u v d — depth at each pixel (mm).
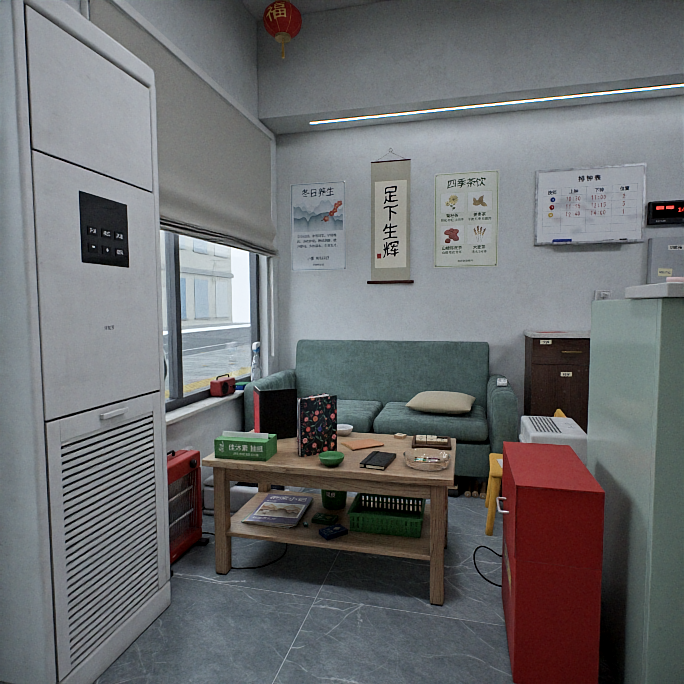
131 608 1442
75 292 1209
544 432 1731
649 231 2819
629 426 1206
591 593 1186
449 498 2521
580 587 1191
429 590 1706
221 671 1331
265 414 1990
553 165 2920
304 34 2938
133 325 1423
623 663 1228
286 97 2993
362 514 1781
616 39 2536
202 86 2340
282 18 2585
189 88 2229
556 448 1516
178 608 1611
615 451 1314
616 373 1313
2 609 1160
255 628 1509
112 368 1340
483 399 2942
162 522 1573
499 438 2410
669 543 1049
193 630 1501
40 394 1112
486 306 3070
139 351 1450
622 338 1267
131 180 1409
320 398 1804
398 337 3221
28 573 1133
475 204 3040
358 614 1575
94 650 1293
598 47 2559
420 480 1569
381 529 1802
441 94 2769
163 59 2035
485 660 1368
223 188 2562
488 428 2717
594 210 2871
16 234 1075
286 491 2185
